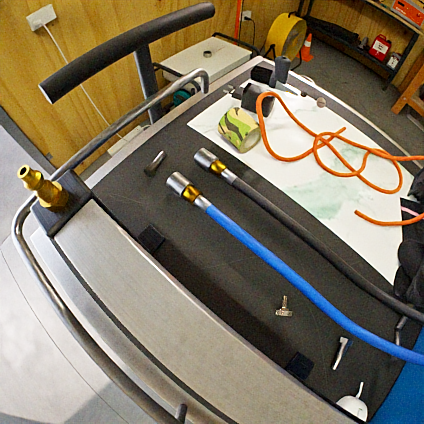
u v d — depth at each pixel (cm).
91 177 32.8
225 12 133.5
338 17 184.7
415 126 173.1
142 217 29.9
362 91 186.7
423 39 124.7
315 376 22.1
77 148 126.6
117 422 86.3
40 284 20.6
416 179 31.5
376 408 19.1
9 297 109.6
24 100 78.8
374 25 160.3
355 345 23.2
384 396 19.7
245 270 27.4
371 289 24.4
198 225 29.6
